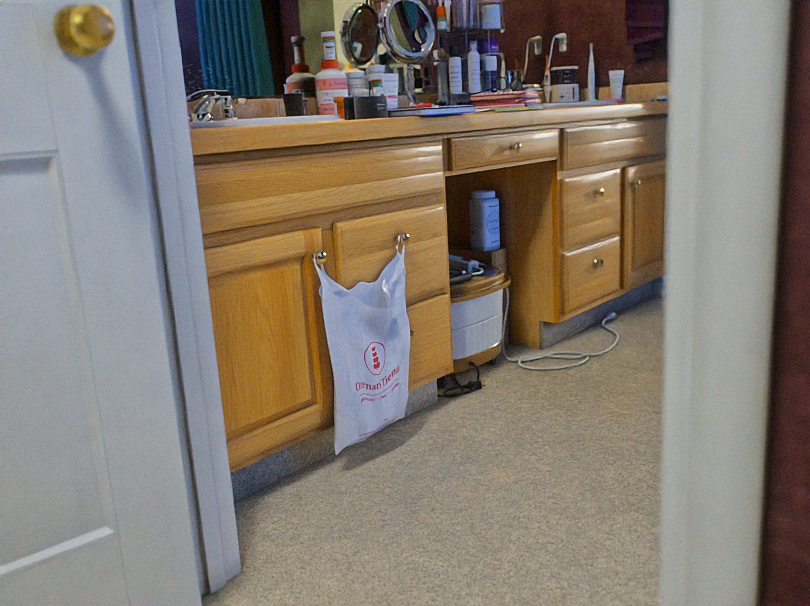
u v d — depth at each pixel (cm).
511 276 276.5
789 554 67.2
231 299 159.7
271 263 167.8
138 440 115.5
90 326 108.5
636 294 328.7
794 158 60.3
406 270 200.6
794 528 66.5
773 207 61.0
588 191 269.8
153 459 117.5
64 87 101.9
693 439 69.4
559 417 214.2
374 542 156.7
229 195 156.3
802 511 65.7
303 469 191.4
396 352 194.9
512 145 230.0
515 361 262.5
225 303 158.7
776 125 59.6
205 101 196.4
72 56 102.0
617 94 327.6
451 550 152.2
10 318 101.6
